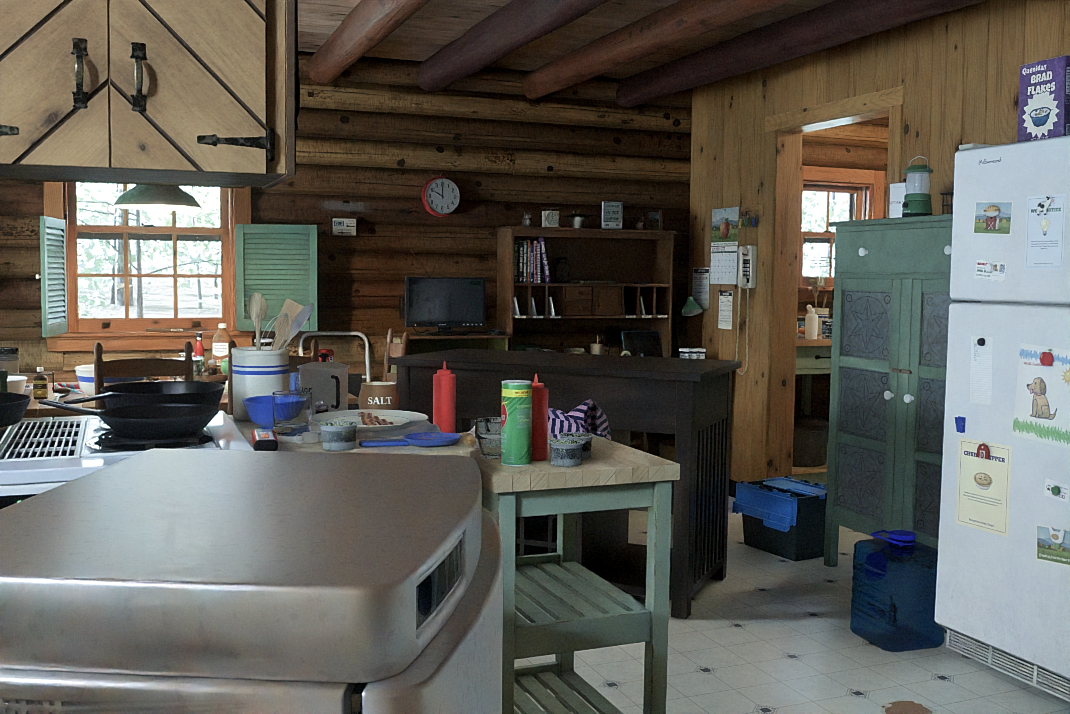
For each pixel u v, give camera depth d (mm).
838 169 6745
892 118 4673
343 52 4776
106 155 1995
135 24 1995
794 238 5611
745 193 5811
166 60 2022
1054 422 2978
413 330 5801
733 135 5909
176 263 5335
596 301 5942
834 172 6735
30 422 2264
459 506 1296
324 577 985
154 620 964
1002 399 3157
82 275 5171
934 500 3941
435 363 4169
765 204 5607
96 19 1968
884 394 4131
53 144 1958
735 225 5904
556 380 3984
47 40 1940
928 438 3966
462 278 5662
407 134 5702
